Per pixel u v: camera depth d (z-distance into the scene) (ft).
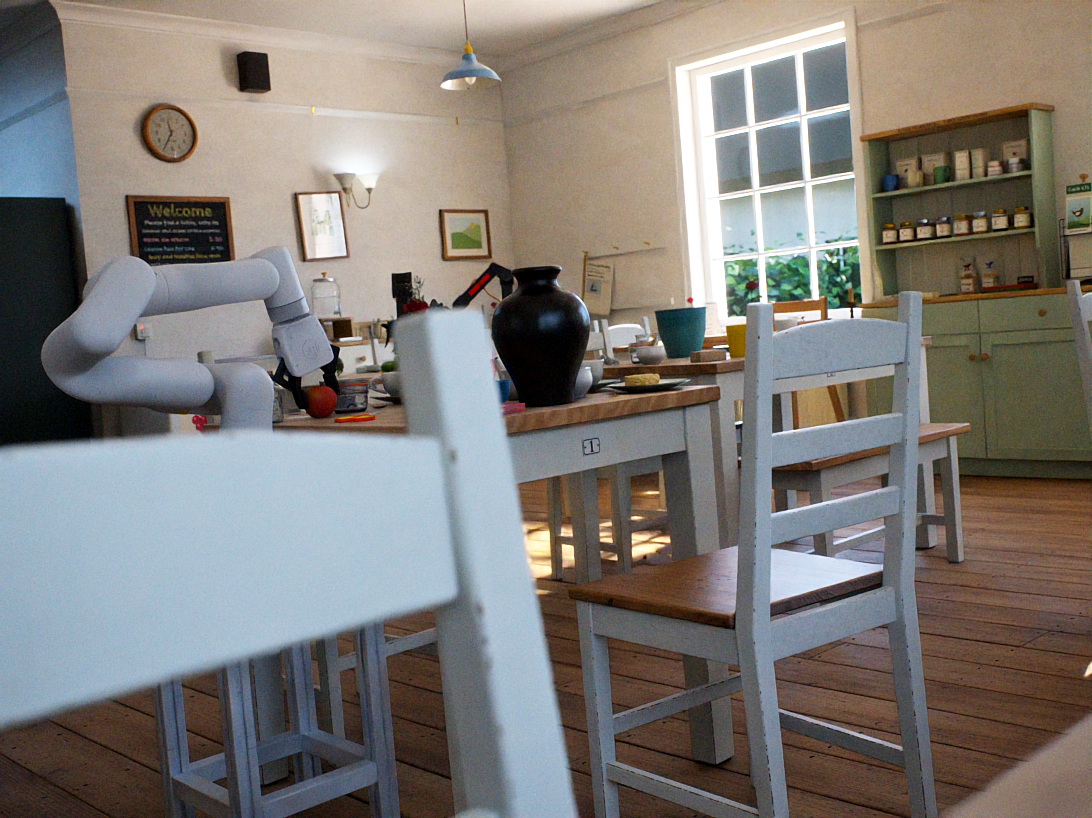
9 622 1.110
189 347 22.632
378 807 7.144
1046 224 18.712
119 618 1.181
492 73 19.328
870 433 5.998
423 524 1.446
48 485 1.152
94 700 1.157
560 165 26.895
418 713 9.439
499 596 1.484
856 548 14.362
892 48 20.740
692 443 7.665
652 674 9.956
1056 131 18.847
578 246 26.745
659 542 15.825
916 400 6.169
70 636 1.147
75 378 6.460
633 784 6.441
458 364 1.496
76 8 21.028
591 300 26.452
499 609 1.480
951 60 19.985
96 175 21.446
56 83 21.448
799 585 6.212
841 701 8.891
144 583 1.204
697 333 13.378
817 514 5.828
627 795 7.467
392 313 25.861
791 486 11.588
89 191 21.356
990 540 14.183
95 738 9.483
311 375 9.886
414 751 8.579
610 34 25.360
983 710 8.452
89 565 1.168
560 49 26.433
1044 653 9.652
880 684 9.206
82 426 21.585
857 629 6.127
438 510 1.464
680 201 24.416
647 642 6.217
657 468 13.243
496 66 27.879
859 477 11.844
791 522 5.726
